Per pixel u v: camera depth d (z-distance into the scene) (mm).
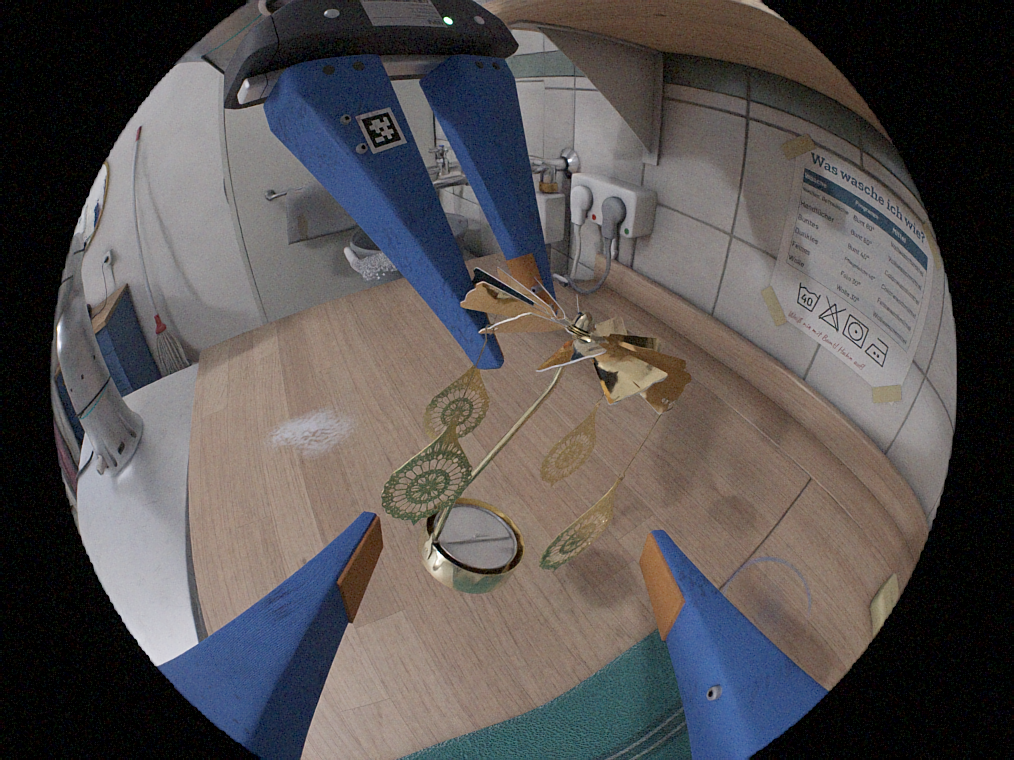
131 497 357
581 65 329
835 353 323
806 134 249
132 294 1249
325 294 1097
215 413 404
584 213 546
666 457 357
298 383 446
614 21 231
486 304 120
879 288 245
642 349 131
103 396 357
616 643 228
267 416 402
